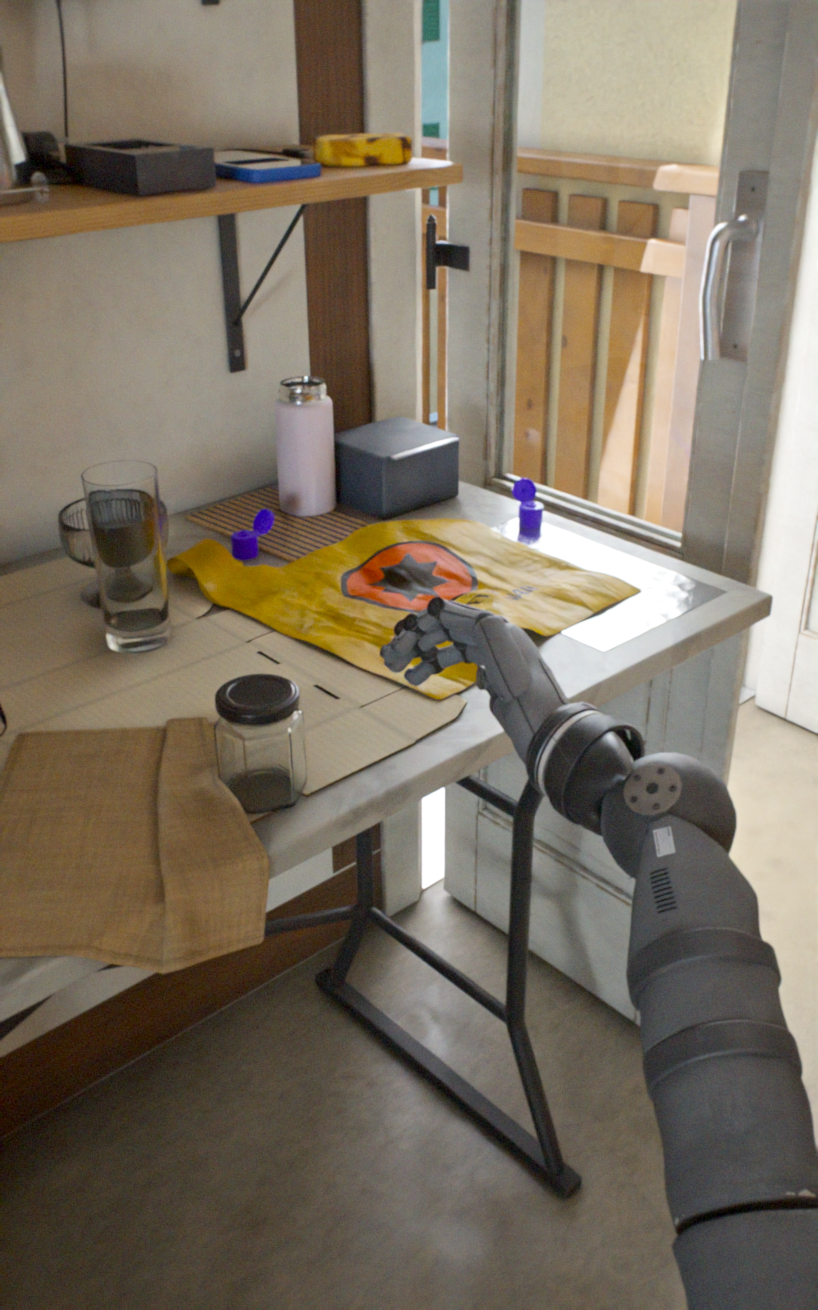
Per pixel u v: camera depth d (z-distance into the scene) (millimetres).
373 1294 1381
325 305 1465
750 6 1134
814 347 2158
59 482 1311
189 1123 1595
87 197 995
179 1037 1728
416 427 1452
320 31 1334
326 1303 1372
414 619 789
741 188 1193
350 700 1030
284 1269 1410
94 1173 1528
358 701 1028
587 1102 1619
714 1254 503
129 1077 1664
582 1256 1421
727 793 656
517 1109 1610
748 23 1140
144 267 1292
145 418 1355
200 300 1350
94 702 1030
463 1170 1527
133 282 1289
